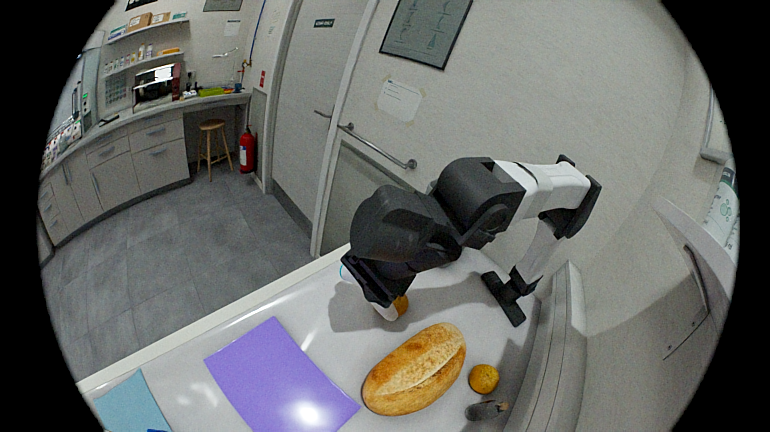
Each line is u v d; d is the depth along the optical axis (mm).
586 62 303
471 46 502
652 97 184
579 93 363
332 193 1182
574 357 246
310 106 1165
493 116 560
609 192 394
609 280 331
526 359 430
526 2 315
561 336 317
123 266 739
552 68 384
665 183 203
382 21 633
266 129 1502
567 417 152
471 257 688
